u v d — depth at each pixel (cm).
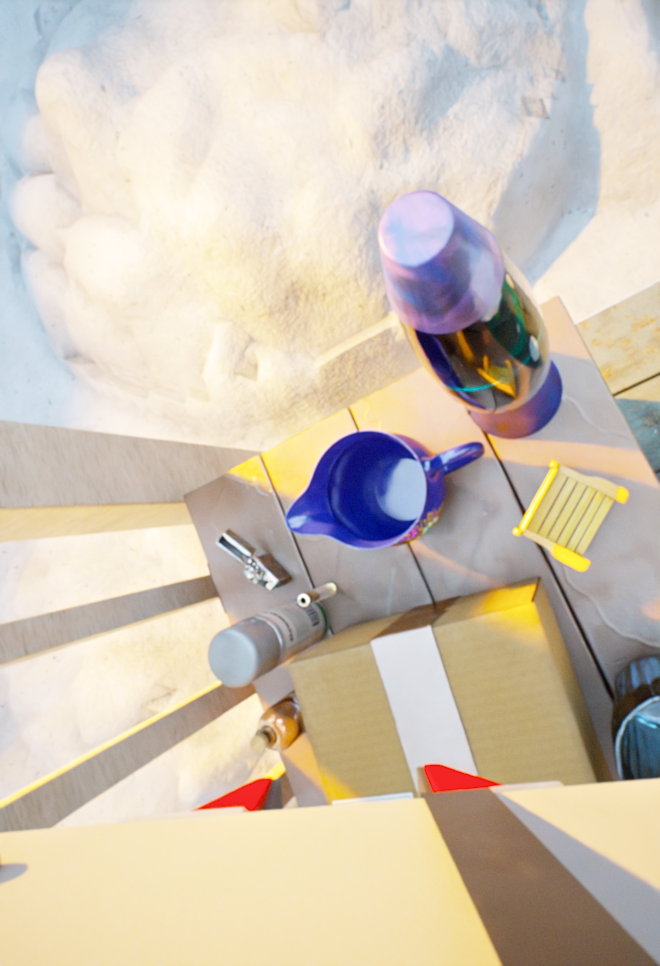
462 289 21.9
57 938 6.2
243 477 64.5
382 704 44.7
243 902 6.6
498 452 54.5
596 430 51.5
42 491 52.6
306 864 7.3
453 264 20.5
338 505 53.8
